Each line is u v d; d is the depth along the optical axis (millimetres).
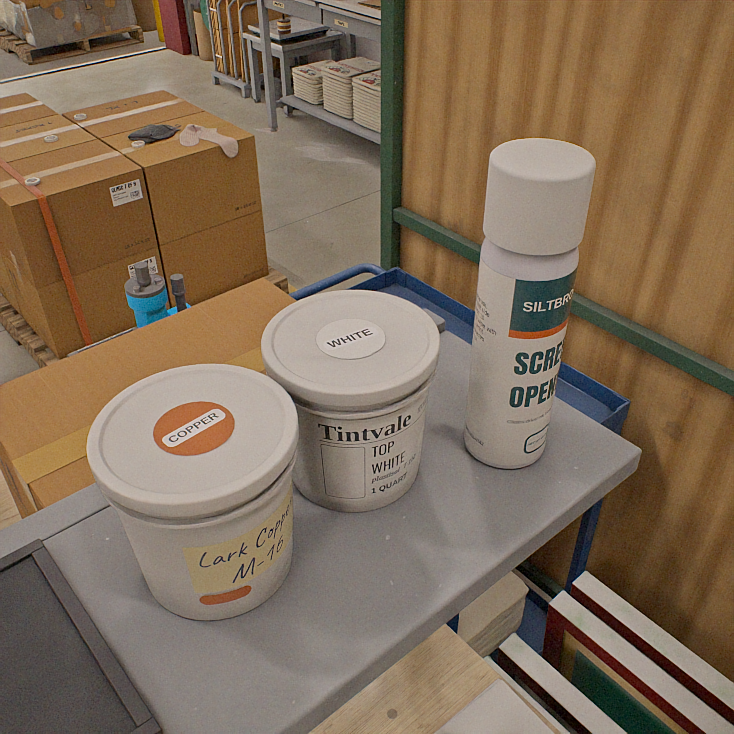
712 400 1313
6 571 516
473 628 1680
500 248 497
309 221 3905
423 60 1515
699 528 1453
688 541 1488
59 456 894
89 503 576
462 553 536
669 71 1136
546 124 1348
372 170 4410
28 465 882
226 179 2883
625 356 1423
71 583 518
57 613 489
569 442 625
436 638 998
